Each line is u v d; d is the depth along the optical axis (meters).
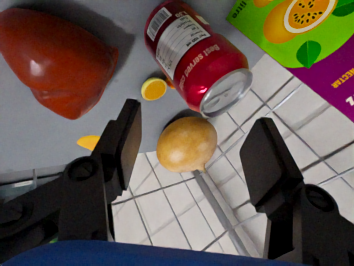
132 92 0.267
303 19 0.179
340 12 0.161
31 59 0.133
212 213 0.521
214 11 0.227
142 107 0.305
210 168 0.520
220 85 0.144
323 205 0.064
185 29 0.155
